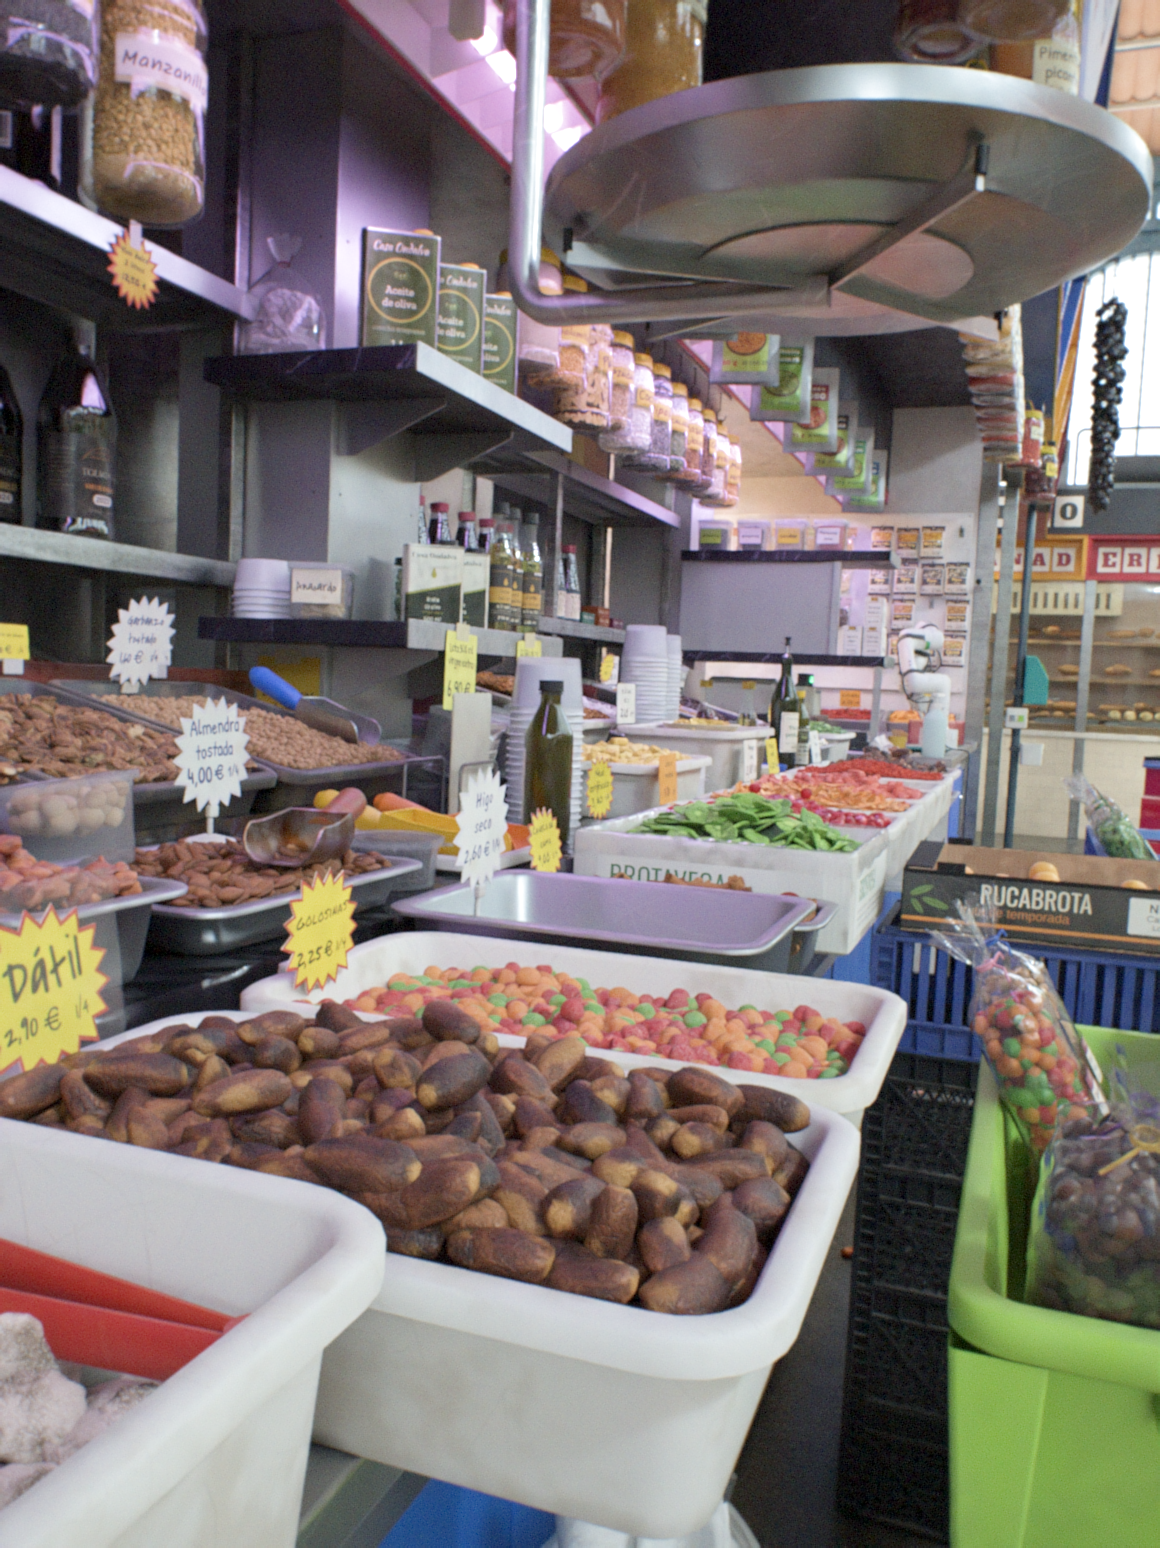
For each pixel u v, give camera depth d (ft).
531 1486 1.401
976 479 17.854
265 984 2.592
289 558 6.487
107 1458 0.845
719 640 13.660
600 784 5.070
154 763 4.075
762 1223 1.583
